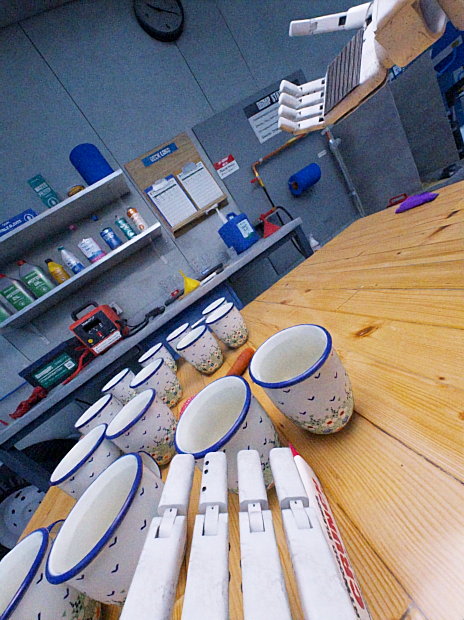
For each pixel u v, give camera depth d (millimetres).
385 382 217
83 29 1149
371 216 781
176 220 1357
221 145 1425
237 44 1396
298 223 1019
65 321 1286
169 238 1410
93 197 1134
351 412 192
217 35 1353
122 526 151
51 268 1109
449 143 1494
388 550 126
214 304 664
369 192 1730
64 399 823
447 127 1453
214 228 1491
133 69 1240
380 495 149
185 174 1371
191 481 110
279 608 61
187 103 1348
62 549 164
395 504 141
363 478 163
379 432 183
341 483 168
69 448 1228
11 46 1070
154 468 253
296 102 343
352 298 389
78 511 190
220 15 1345
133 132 1279
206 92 1374
